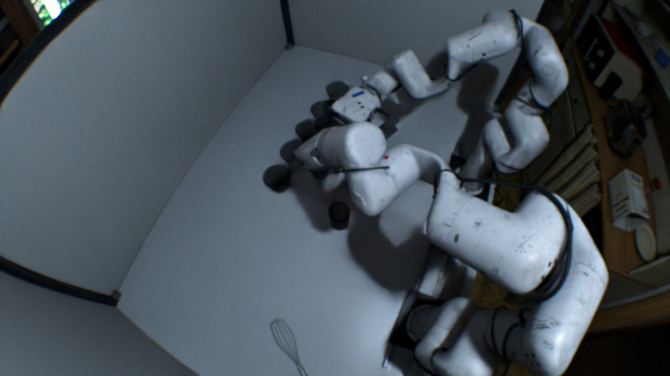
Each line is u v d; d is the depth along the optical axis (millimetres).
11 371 166
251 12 1043
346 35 1260
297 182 1048
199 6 785
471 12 899
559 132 1418
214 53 965
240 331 813
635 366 1129
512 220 292
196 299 858
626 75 974
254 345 794
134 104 724
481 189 975
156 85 777
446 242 341
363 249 930
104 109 625
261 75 1324
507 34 490
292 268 907
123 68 632
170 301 851
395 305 844
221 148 1131
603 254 774
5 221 381
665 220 717
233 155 1113
